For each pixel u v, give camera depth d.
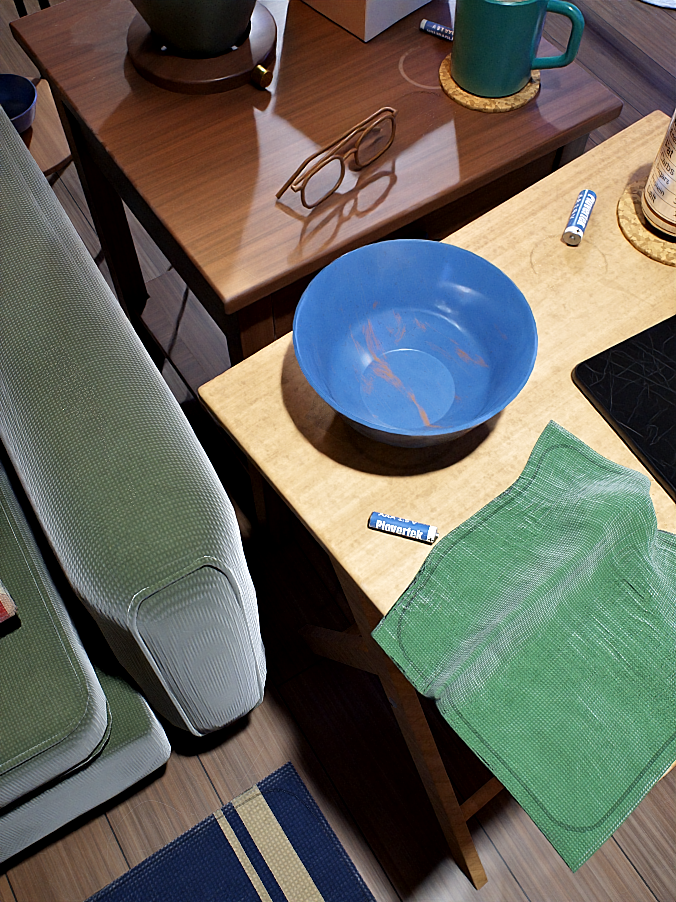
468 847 0.996
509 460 0.601
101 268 1.521
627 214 0.707
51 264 0.726
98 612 0.642
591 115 0.858
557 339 0.652
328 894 1.033
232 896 1.033
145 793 1.100
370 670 0.960
